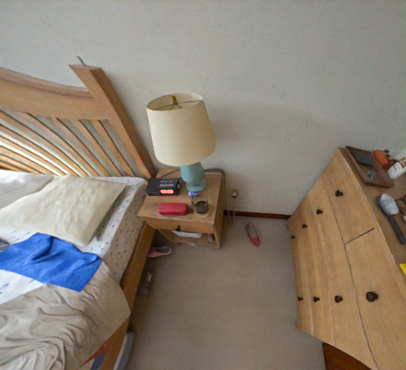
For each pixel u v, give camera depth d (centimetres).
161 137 46.2
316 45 39.3
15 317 42.0
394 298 33.8
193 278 113.5
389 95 48.5
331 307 60.3
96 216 63.1
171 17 36.6
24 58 48.3
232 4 34.4
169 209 70.3
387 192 50.9
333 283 62.3
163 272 114.1
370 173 54.9
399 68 42.8
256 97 56.5
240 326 96.6
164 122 42.0
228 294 108.6
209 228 81.2
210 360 83.2
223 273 117.1
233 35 38.8
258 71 47.5
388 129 59.4
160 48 41.8
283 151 80.2
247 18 35.9
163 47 41.6
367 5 34.6
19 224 56.4
